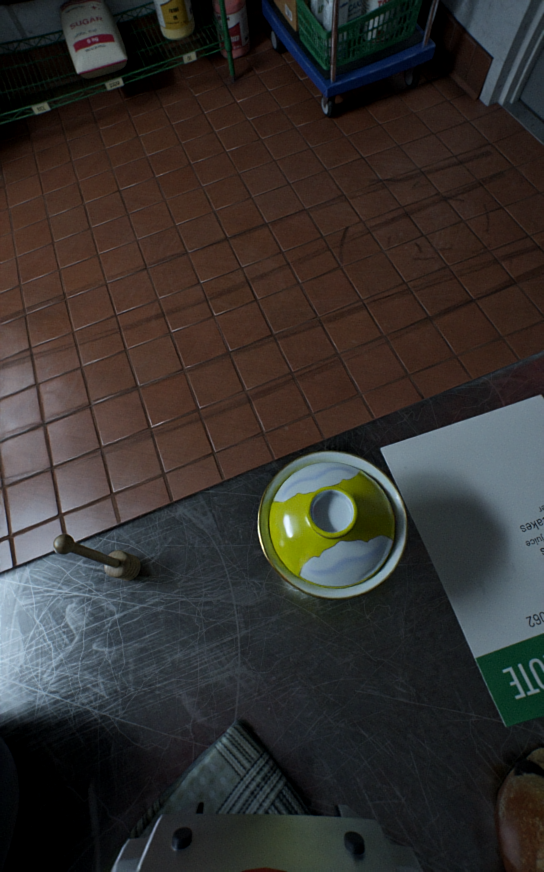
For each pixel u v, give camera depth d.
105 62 1.964
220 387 1.479
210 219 1.800
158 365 1.540
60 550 0.274
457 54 1.958
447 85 1.994
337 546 0.290
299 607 0.348
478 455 0.380
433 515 0.364
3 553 1.327
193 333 1.581
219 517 0.383
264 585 0.357
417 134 1.882
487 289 1.523
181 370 1.525
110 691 0.337
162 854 0.137
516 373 0.408
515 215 1.645
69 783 0.317
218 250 1.727
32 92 2.318
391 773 0.299
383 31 1.845
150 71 2.303
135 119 2.143
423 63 1.910
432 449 0.386
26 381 1.574
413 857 0.162
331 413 1.399
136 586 0.367
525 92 1.858
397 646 0.330
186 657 0.342
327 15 1.760
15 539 1.341
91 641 0.353
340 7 1.731
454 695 0.313
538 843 0.255
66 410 1.506
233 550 0.370
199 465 1.374
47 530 1.342
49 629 0.360
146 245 1.780
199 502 0.390
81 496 1.375
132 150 2.045
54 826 0.310
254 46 2.292
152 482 1.368
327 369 1.463
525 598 0.332
